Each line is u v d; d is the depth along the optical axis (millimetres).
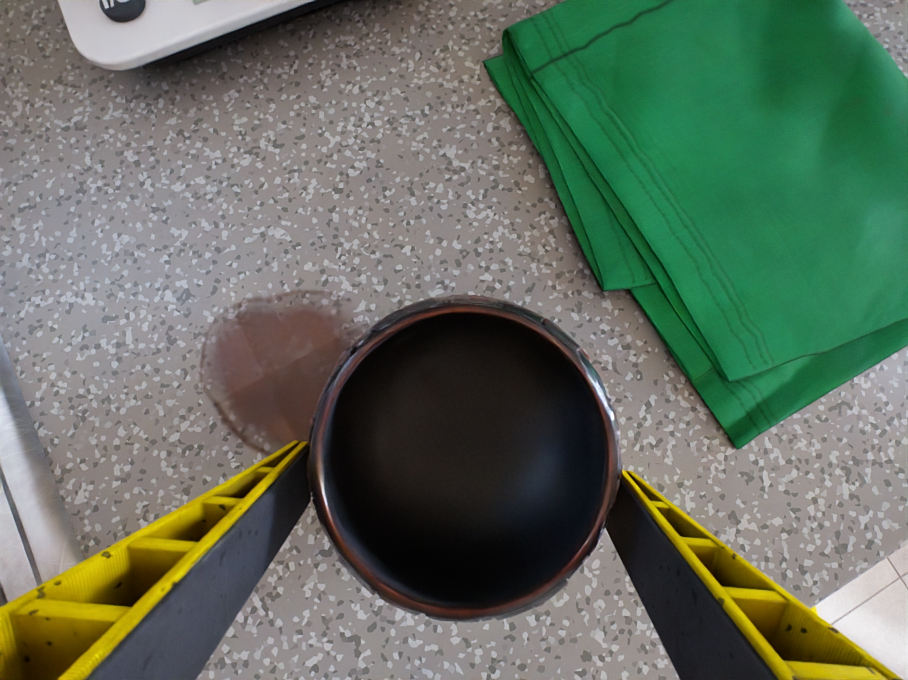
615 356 148
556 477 125
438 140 163
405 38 170
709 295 145
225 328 149
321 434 84
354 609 134
